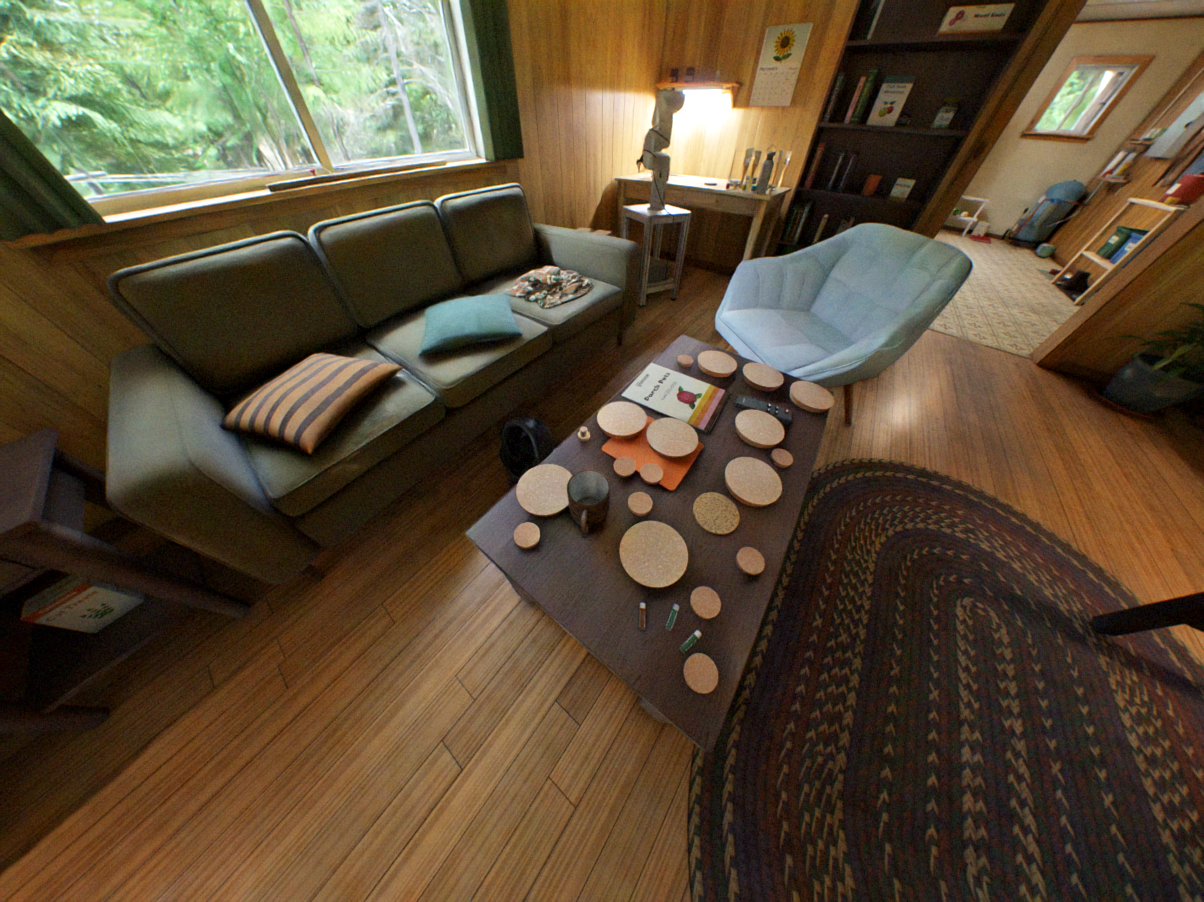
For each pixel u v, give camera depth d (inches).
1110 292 60.14
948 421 57.53
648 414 34.35
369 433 33.09
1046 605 33.77
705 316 87.16
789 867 21.39
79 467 26.16
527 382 51.38
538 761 26.26
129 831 21.79
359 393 33.80
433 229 49.20
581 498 26.78
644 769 25.88
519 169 67.60
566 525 25.27
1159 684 27.83
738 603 20.91
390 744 26.75
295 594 35.88
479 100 51.95
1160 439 53.67
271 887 20.42
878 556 38.96
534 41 56.77
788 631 33.32
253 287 35.07
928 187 67.67
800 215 80.04
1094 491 45.41
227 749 25.76
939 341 80.15
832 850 21.88
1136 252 87.78
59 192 25.76
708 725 16.33
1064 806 22.61
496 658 32.07
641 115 89.26
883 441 53.83
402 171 48.89
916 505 44.18
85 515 36.96
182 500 21.65
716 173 94.48
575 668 31.50
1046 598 34.32
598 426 33.09
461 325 42.36
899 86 59.73
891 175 70.45
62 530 20.83
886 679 29.72
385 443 33.99
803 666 30.88
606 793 24.81
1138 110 124.44
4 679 28.20
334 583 37.01
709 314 88.09
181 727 26.59
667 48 82.80
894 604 34.74
